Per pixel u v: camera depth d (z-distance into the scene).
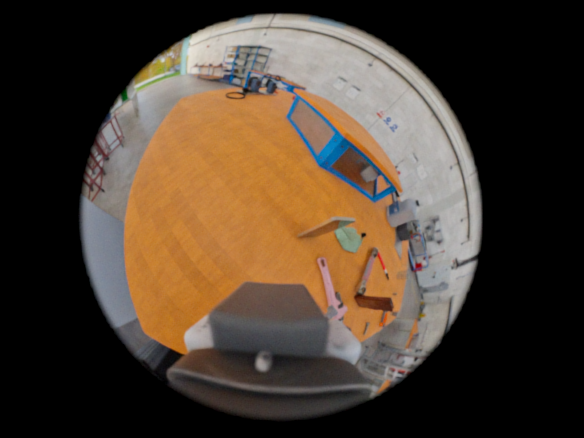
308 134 0.536
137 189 0.201
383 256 0.506
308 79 1.973
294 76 2.063
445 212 1.287
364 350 0.975
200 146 0.344
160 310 0.139
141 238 0.179
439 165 1.019
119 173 0.604
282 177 0.419
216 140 0.379
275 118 0.595
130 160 0.742
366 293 0.376
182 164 0.296
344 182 0.571
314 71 1.669
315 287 0.316
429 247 2.005
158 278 0.172
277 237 0.333
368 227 0.522
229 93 0.602
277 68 1.995
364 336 0.291
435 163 1.112
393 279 0.493
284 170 0.436
